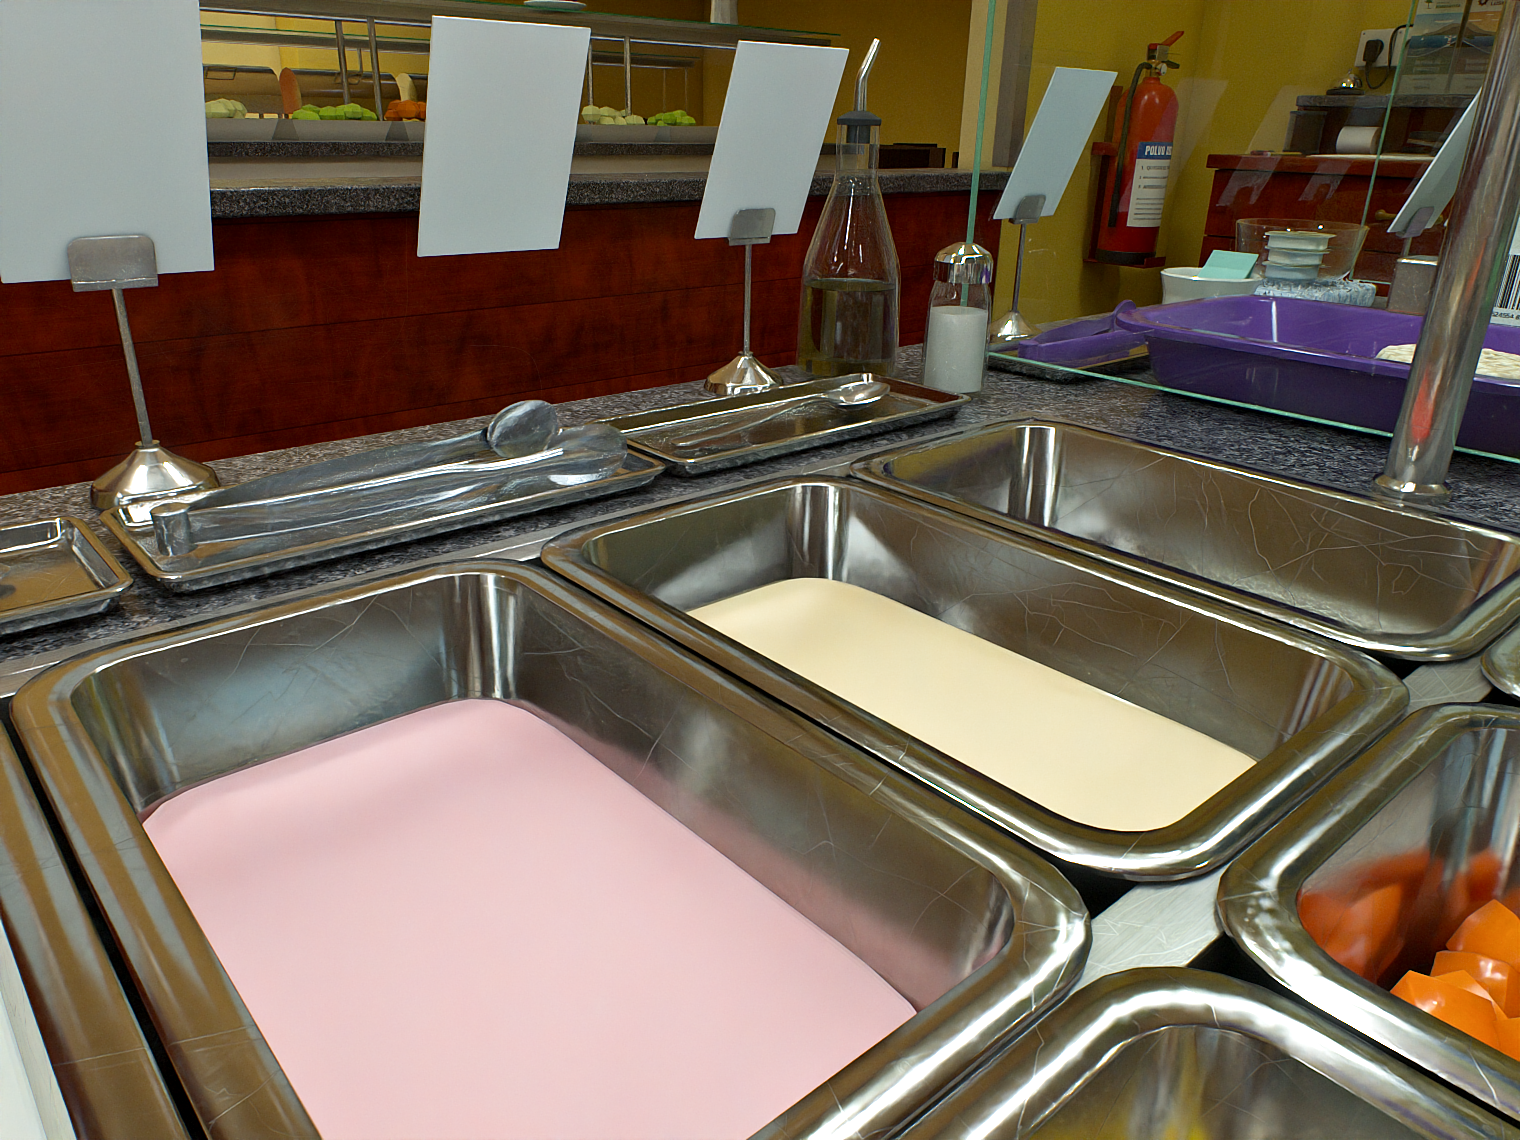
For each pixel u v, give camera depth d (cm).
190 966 20.3
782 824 28.6
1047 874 23.4
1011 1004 19.9
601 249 192.6
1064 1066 18.6
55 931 21.0
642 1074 23.8
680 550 44.3
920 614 45.4
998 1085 18.2
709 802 30.9
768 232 62.9
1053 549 41.2
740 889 29.6
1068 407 63.8
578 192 184.0
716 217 60.3
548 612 36.1
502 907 28.7
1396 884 28.3
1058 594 40.3
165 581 35.5
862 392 61.9
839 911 27.4
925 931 25.2
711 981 26.4
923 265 249.7
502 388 188.1
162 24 38.1
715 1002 25.8
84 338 144.8
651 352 206.6
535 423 50.9
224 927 27.8
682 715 31.2
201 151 41.5
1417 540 45.7
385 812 32.5
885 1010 25.7
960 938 24.4
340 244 162.8
